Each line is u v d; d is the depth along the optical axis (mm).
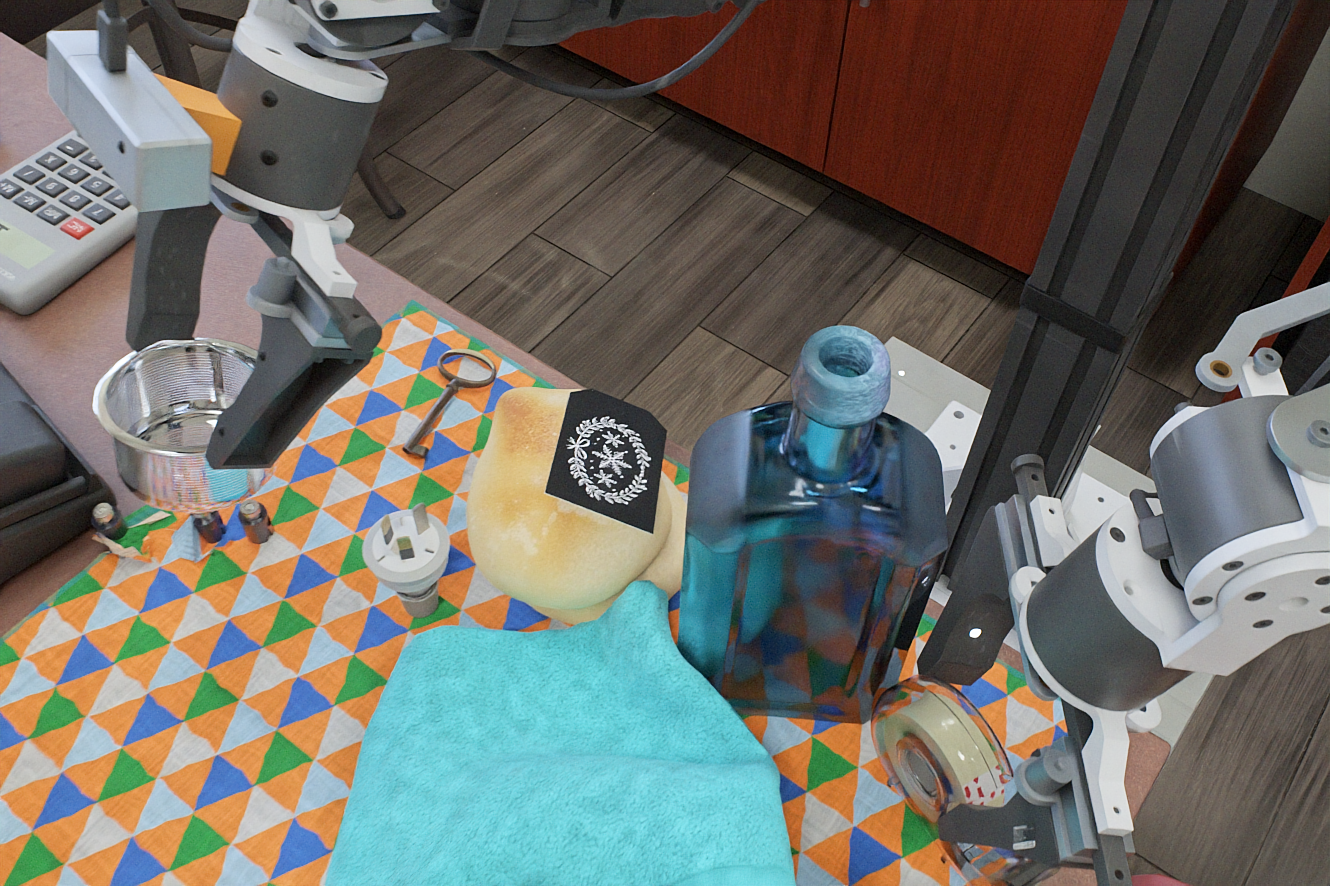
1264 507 348
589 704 570
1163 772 1364
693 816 469
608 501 548
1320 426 347
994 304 1794
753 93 1798
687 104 1897
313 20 462
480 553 575
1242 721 1404
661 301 1782
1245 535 348
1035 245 1659
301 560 630
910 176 1716
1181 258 1594
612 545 563
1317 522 335
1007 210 1650
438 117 2022
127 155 398
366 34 442
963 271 1834
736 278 1813
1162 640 392
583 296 1784
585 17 523
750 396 1678
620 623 564
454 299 1775
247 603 614
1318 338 1446
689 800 475
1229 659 386
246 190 453
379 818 509
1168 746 581
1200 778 1361
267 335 458
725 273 1819
